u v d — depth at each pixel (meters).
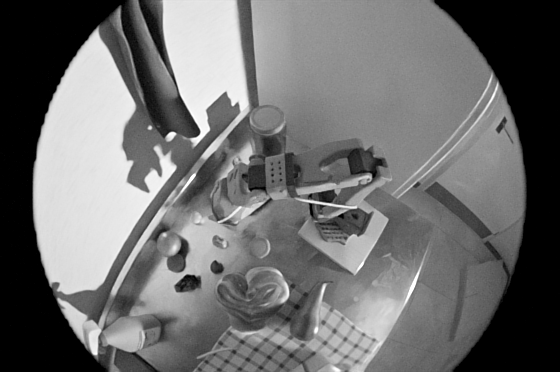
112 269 0.398
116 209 0.356
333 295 0.439
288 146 0.575
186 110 0.308
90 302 0.325
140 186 0.399
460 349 0.905
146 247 0.425
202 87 0.413
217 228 0.492
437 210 1.435
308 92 0.465
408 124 0.371
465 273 1.151
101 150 0.264
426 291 1.207
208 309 0.423
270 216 0.505
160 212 0.441
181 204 0.485
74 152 0.207
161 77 0.239
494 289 1.003
